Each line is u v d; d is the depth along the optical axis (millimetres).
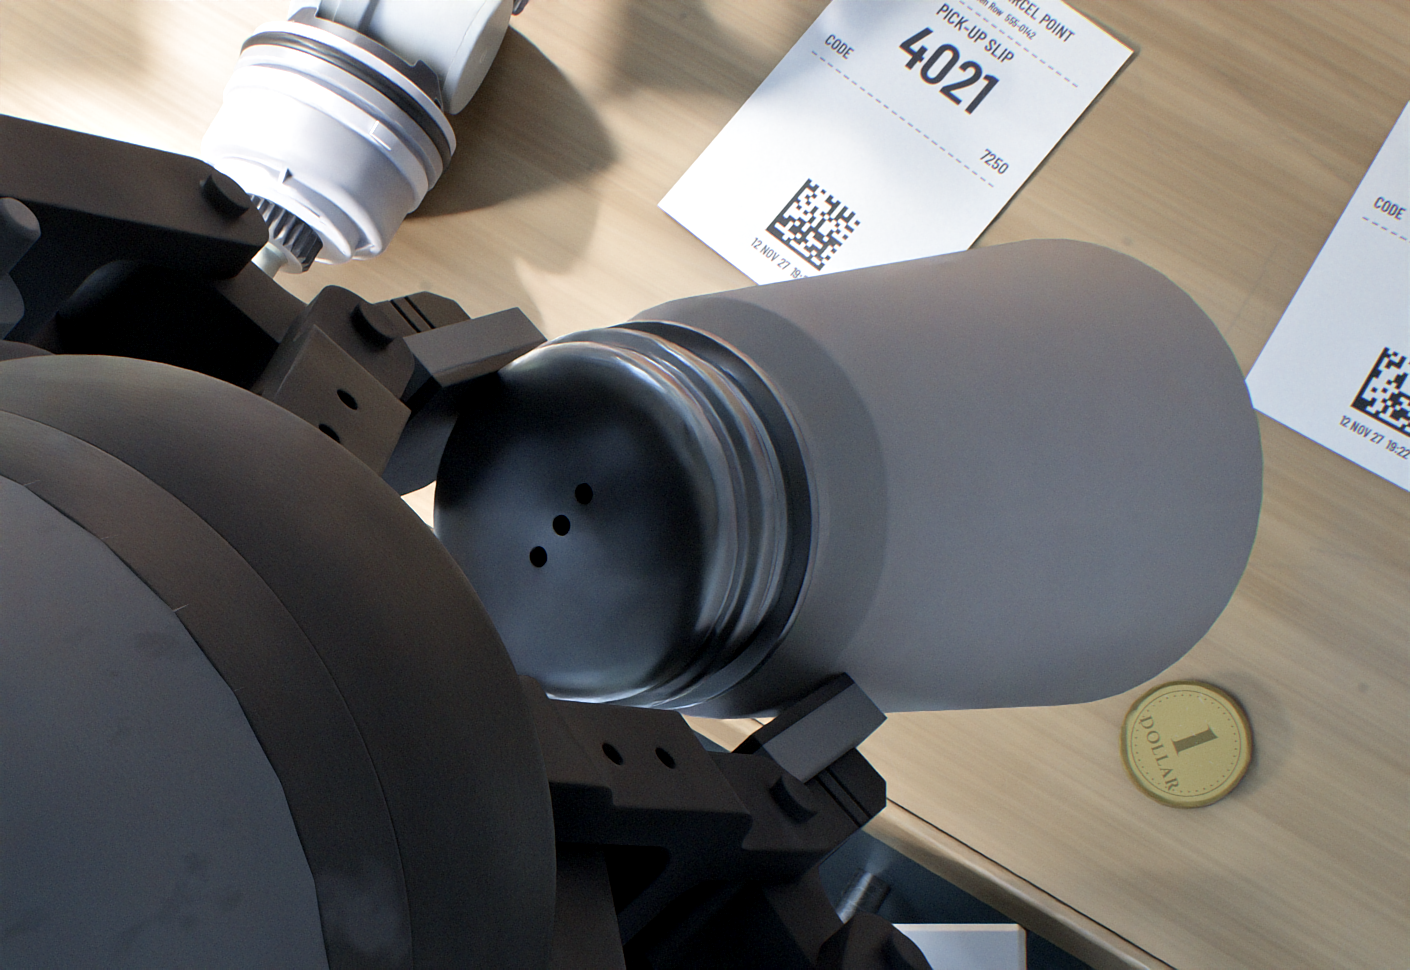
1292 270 785
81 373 271
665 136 807
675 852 332
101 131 823
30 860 209
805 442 377
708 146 805
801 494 377
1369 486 774
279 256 780
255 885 229
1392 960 755
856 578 385
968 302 412
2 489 237
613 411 372
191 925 221
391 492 273
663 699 380
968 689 419
